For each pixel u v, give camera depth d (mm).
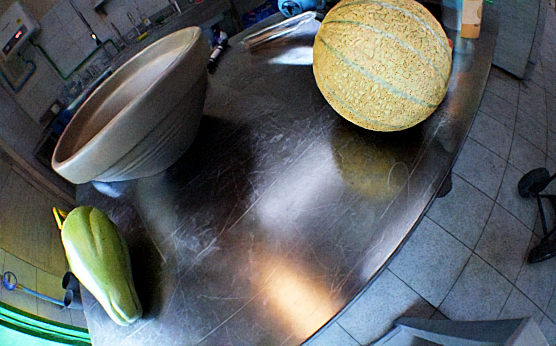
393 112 156
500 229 643
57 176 1600
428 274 704
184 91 205
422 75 129
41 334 541
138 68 354
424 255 755
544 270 405
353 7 138
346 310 748
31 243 916
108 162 179
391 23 122
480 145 901
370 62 138
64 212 904
